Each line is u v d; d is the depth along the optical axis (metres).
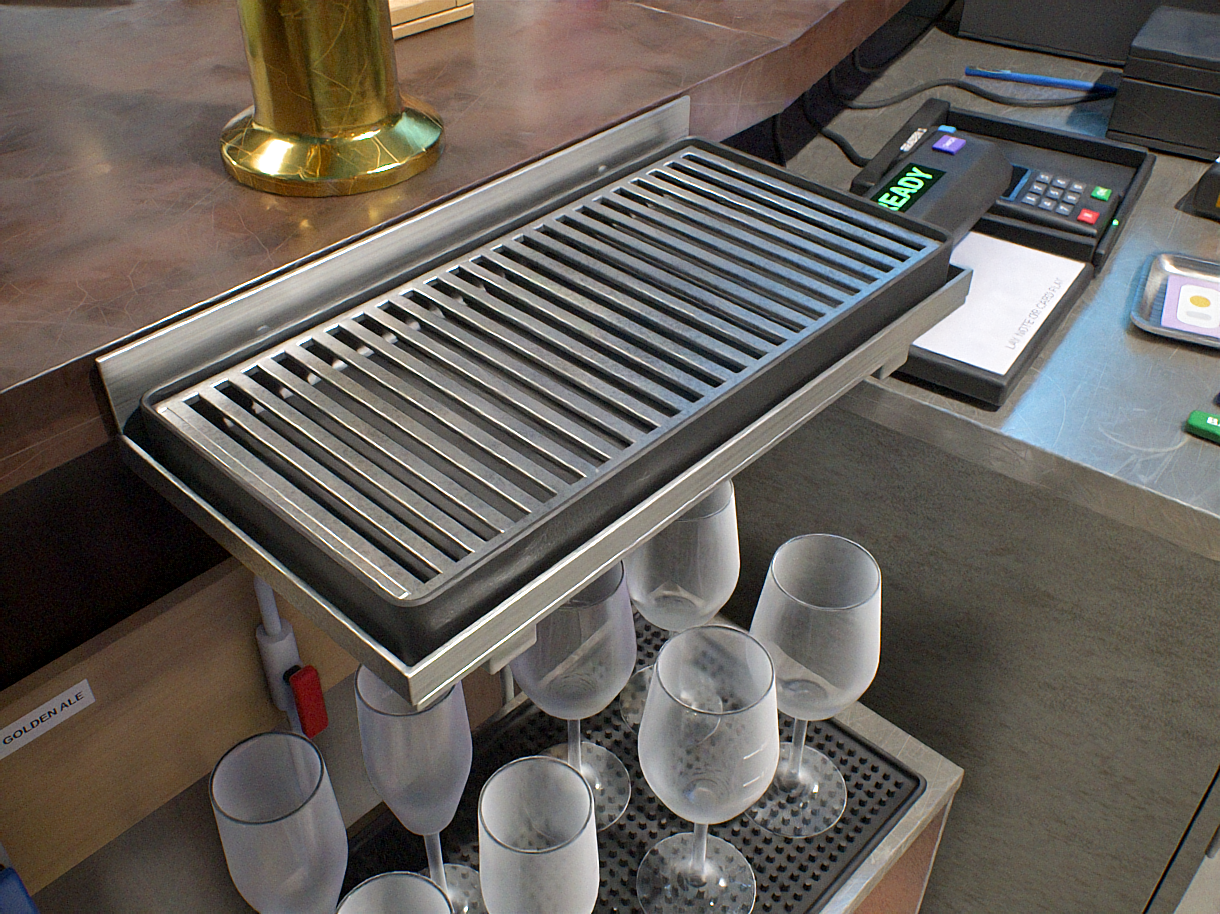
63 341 0.441
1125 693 0.846
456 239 0.541
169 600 0.651
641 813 0.800
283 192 0.529
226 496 0.421
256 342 0.474
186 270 0.480
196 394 0.454
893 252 0.540
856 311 0.495
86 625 0.699
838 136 1.035
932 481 0.830
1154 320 0.819
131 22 0.697
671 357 0.478
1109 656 0.835
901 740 0.850
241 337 0.477
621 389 0.496
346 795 0.968
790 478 0.895
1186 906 1.466
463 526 0.432
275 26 0.502
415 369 0.466
